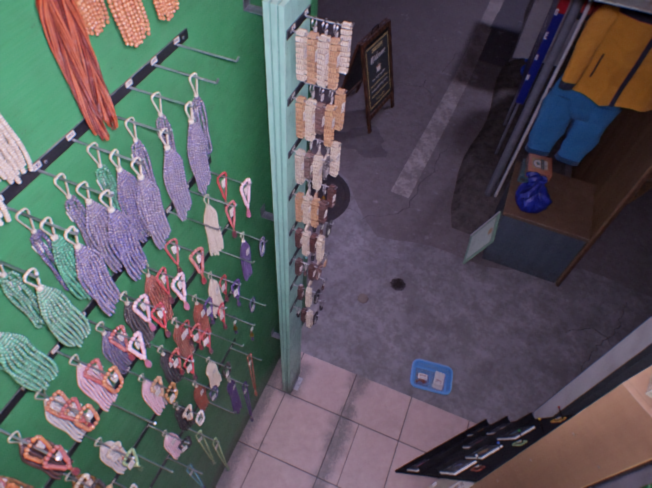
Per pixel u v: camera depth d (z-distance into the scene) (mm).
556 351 3064
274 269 2165
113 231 757
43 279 829
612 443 1049
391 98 4345
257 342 2317
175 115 1034
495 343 3074
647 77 2216
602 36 2170
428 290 3280
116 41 802
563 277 3267
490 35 5082
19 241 752
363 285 3275
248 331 2109
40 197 762
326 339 3026
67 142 770
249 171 1517
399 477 2580
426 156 4058
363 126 4243
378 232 3553
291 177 1436
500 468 1541
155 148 1006
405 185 3847
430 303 3220
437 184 3875
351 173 3895
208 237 1270
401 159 4023
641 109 2332
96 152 846
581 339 3124
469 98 4547
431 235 3564
